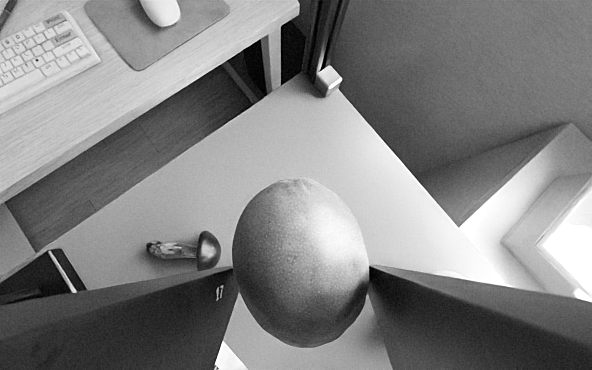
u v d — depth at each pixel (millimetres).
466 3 436
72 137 388
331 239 70
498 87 481
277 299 68
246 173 206
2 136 382
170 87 417
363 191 209
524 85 442
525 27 391
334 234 71
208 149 208
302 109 220
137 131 1140
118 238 191
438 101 617
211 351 70
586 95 383
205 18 436
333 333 73
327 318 68
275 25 462
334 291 68
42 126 388
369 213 206
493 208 373
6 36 413
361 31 680
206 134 1156
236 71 1224
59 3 430
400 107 745
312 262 66
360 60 758
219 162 207
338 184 209
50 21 393
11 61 388
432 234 205
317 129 217
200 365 63
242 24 442
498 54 445
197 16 436
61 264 177
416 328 51
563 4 342
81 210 1062
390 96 750
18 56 383
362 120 221
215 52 429
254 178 206
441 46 522
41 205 1056
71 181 1082
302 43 853
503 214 372
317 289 66
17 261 909
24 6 425
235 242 82
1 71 378
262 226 72
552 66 394
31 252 979
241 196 202
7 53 381
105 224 192
